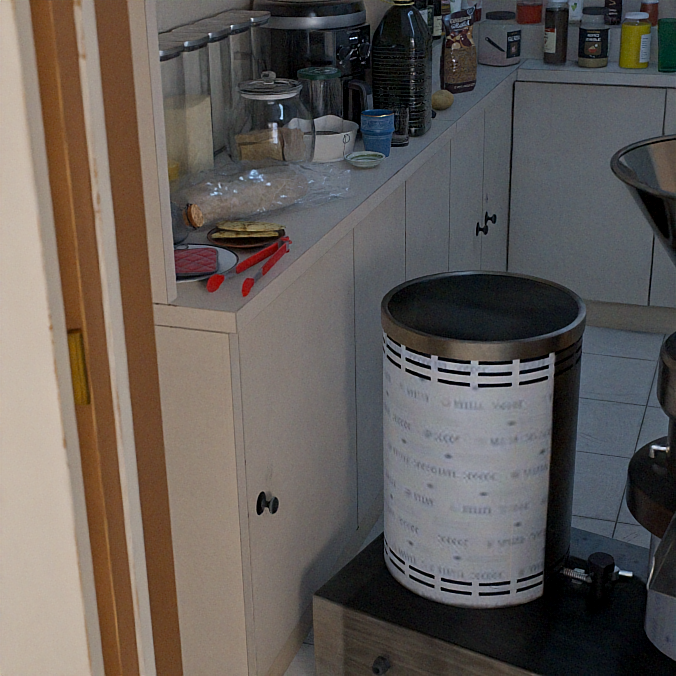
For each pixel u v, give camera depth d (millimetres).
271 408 2234
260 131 2732
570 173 4069
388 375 2259
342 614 2328
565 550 2363
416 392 2187
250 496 2182
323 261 2420
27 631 1494
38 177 1274
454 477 2205
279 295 2211
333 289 2497
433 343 2122
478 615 2280
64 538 1431
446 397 2152
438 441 2192
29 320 1329
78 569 1445
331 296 2490
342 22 2961
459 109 3411
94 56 1319
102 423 1442
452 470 2201
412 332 2146
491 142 3806
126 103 1414
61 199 1328
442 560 2281
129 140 1430
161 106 1931
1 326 1338
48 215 1304
